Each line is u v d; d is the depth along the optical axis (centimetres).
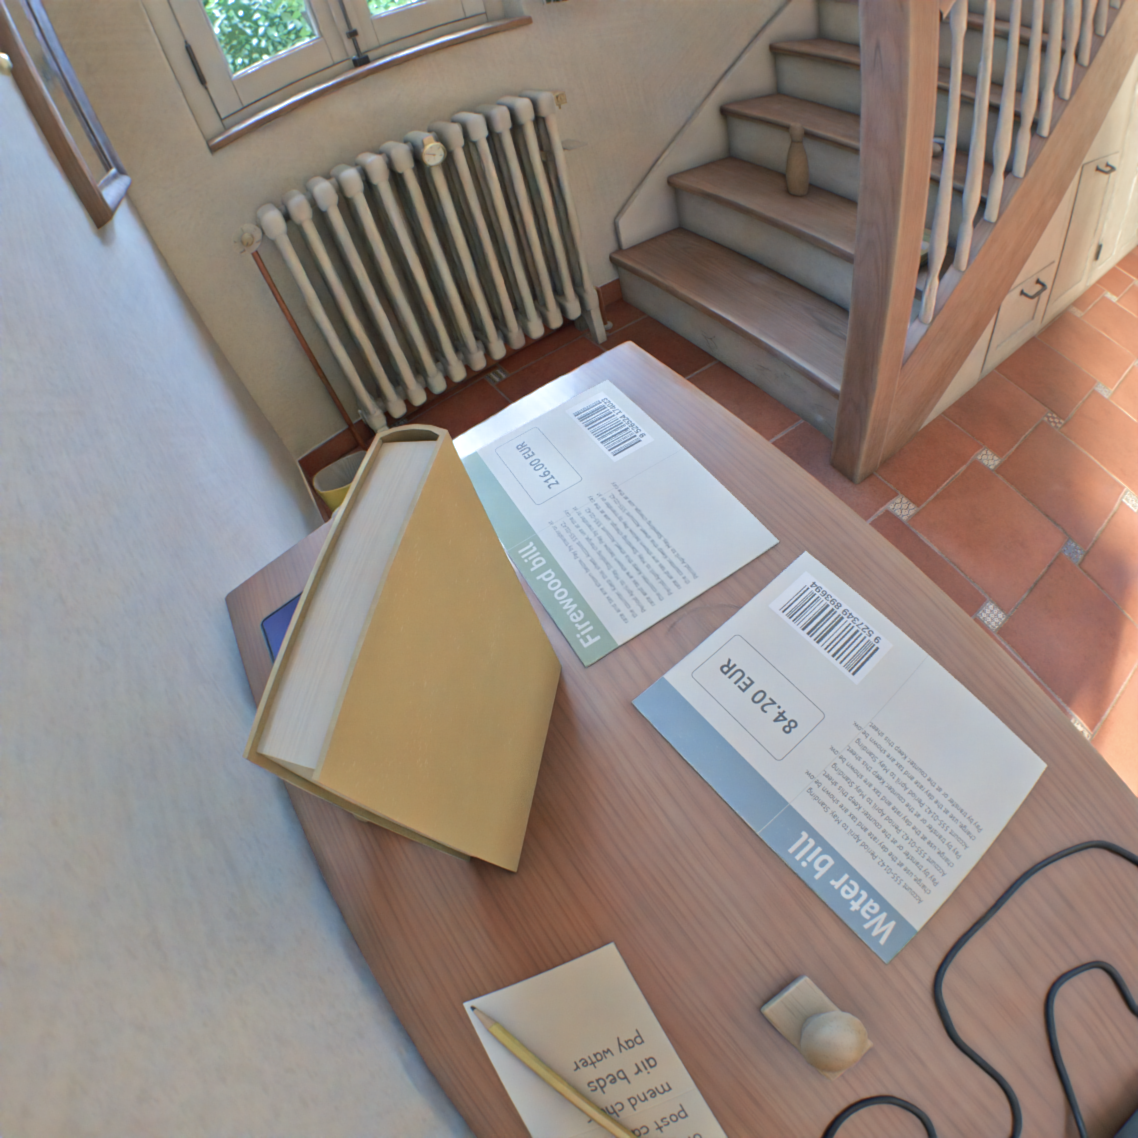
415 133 109.8
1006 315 129.7
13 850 13.0
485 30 102.5
